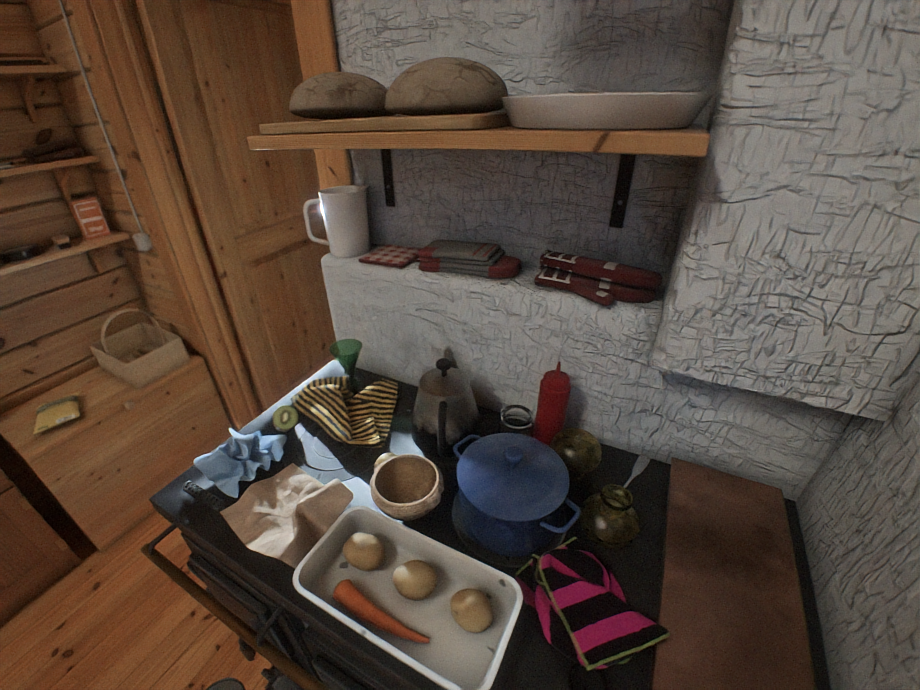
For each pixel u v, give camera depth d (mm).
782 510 618
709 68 555
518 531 566
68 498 1374
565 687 458
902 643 356
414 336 921
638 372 695
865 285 433
